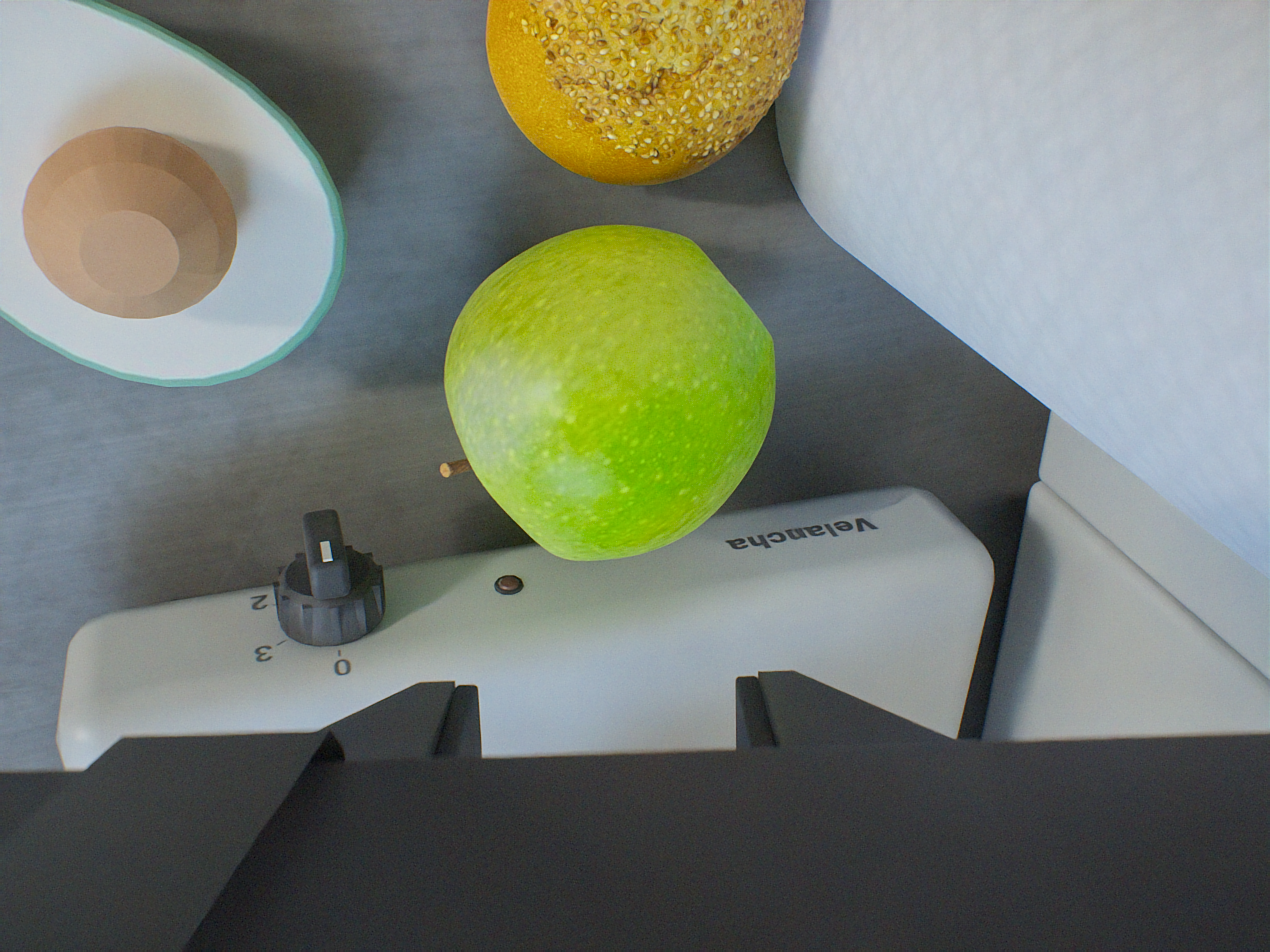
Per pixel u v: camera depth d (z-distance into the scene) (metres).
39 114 0.221
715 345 0.249
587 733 0.305
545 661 0.290
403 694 0.098
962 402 0.373
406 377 0.306
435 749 0.090
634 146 0.261
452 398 0.261
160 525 0.305
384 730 0.091
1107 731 0.363
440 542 0.336
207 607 0.292
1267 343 0.161
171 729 0.264
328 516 0.285
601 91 0.251
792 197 0.316
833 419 0.359
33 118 0.221
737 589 0.308
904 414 0.368
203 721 0.266
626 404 0.242
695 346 0.247
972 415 0.377
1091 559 0.356
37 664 0.314
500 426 0.248
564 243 0.262
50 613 0.307
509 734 0.296
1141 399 0.191
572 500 0.249
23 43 0.214
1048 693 0.391
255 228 0.244
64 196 0.212
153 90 0.225
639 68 0.248
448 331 0.303
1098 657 0.361
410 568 0.310
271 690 0.271
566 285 0.250
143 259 0.217
